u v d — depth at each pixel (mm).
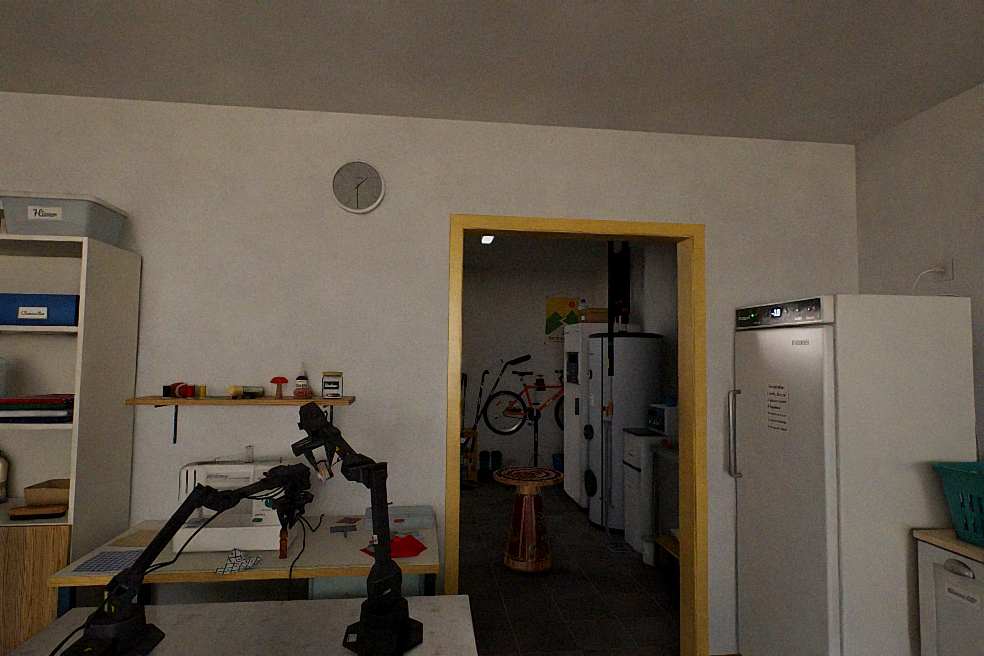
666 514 4181
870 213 2713
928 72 2103
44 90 2332
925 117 2423
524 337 6925
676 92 2285
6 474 2191
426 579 1878
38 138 2355
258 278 2432
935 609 1882
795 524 2181
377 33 1889
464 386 6765
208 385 2383
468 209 2561
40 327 1950
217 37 1925
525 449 6851
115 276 2166
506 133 2603
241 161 2450
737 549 2578
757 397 2444
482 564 3888
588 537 4497
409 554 1909
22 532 1891
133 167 2395
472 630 1516
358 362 2464
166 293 2383
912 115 2473
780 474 2278
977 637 1740
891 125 2581
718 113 2476
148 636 1447
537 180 2608
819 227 2770
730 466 2551
